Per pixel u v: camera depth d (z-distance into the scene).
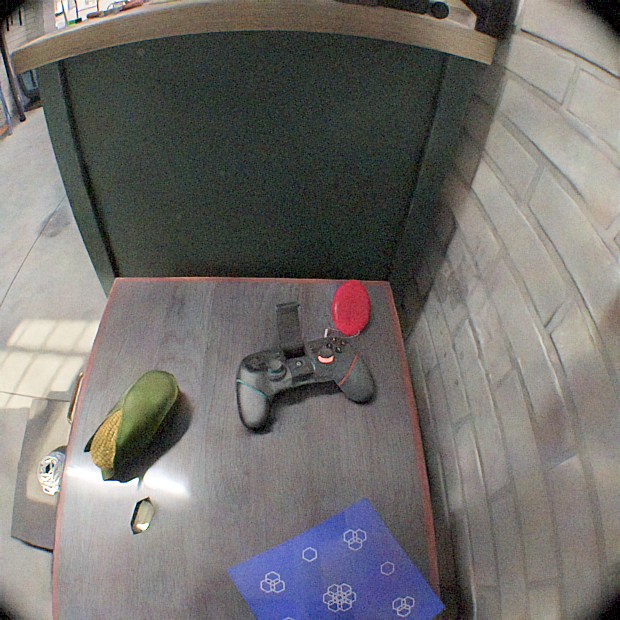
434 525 0.548
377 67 0.381
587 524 0.217
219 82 0.391
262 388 0.422
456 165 0.517
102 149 0.444
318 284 0.576
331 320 0.535
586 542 0.210
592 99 0.213
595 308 0.250
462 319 0.522
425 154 0.465
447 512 0.509
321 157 0.487
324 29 0.323
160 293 0.544
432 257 0.628
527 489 0.322
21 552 0.591
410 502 0.381
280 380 0.427
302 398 0.457
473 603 0.363
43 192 1.511
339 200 0.545
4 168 1.723
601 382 0.239
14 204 1.454
